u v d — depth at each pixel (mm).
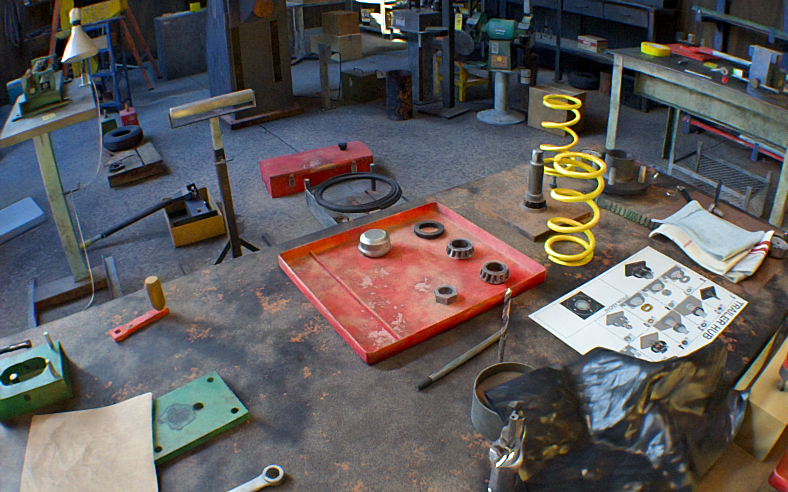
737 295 711
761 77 1565
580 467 479
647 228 897
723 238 824
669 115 2713
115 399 576
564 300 733
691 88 2052
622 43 4761
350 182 3158
